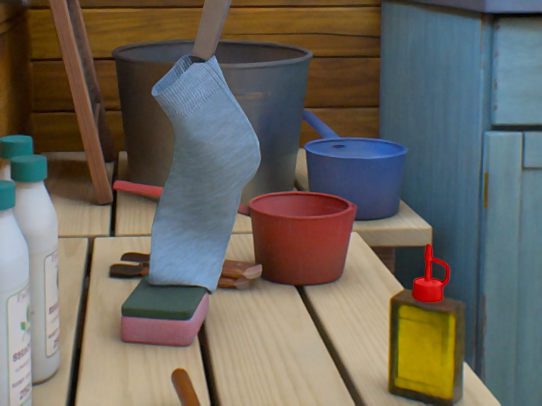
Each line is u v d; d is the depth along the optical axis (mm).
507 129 1295
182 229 968
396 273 1700
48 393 790
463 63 1351
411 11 1597
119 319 951
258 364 846
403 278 1657
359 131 1813
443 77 1437
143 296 920
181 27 1770
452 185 1401
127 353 870
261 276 1079
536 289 1305
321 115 1805
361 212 1301
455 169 1388
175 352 872
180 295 922
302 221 1031
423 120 1537
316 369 836
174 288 942
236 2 1773
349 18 1791
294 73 1376
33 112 1769
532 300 1306
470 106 1325
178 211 960
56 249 819
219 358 859
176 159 938
